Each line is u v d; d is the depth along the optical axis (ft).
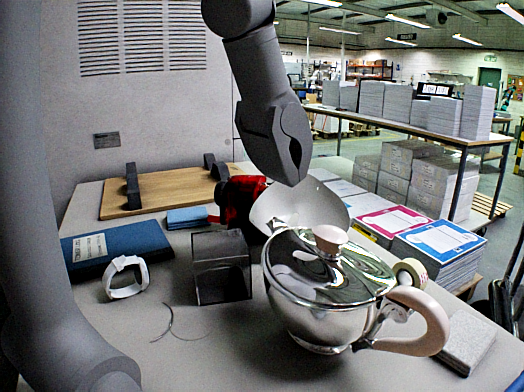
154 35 2.827
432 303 0.746
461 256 4.553
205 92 3.260
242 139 1.416
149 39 2.819
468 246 4.653
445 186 6.276
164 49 2.914
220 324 1.225
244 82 1.162
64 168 2.832
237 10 0.960
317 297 0.906
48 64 2.443
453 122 5.731
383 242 5.382
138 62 2.851
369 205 6.902
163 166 3.321
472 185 6.756
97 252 1.615
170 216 2.064
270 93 1.176
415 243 4.814
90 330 0.599
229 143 3.581
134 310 1.268
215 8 0.979
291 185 1.408
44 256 0.493
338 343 0.935
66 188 2.901
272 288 0.992
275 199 1.731
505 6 12.514
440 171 6.291
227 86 3.346
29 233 0.462
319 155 14.752
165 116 3.154
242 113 1.326
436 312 0.727
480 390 0.842
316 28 40.754
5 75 0.377
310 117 25.807
